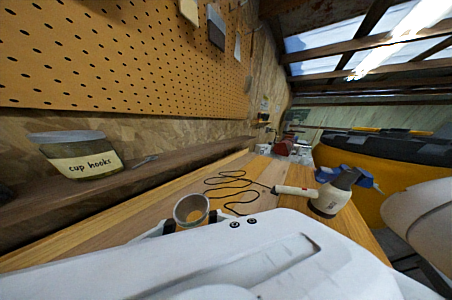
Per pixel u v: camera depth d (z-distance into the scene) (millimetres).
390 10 576
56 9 155
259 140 1323
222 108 526
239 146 892
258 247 55
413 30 619
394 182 731
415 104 1632
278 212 94
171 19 261
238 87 574
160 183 408
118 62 217
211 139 567
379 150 735
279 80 1167
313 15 630
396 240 882
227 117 584
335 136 970
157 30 247
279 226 73
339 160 935
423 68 934
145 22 228
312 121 2474
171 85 309
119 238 253
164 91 300
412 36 639
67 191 172
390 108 1794
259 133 1225
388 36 680
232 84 526
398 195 73
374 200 832
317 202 340
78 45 177
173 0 252
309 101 2350
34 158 189
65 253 221
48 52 160
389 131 736
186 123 412
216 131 578
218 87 458
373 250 256
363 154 819
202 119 471
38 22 149
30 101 162
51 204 150
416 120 1702
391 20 625
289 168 677
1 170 170
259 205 372
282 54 1001
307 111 1715
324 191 321
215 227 74
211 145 499
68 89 183
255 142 1217
